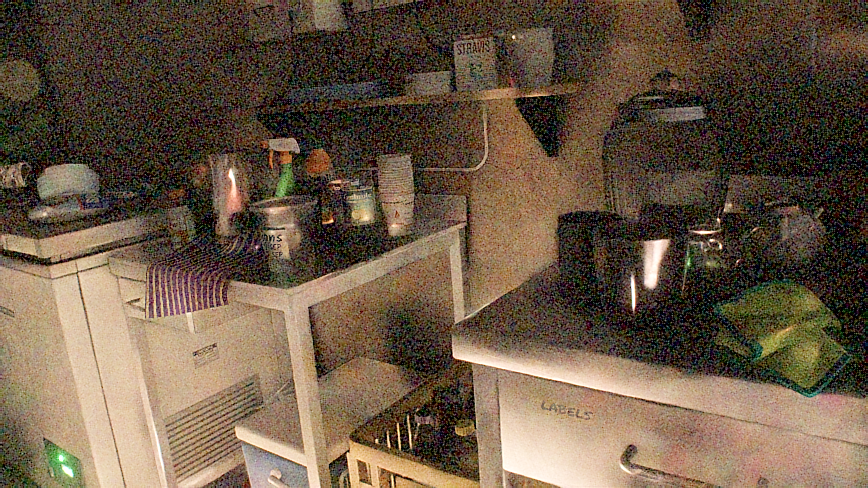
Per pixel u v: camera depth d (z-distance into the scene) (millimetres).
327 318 1907
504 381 699
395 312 1734
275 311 1928
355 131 1668
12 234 1469
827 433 505
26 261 1464
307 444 1163
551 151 1344
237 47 1867
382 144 1624
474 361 707
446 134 1501
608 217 788
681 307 712
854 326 620
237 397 1829
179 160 2178
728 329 578
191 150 2122
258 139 1905
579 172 1326
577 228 734
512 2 1325
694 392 565
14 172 1995
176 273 1261
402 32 1507
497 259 1498
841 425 498
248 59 1850
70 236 1422
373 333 1805
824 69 1026
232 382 1817
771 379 529
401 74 1538
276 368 1947
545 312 733
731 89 1118
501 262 1493
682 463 596
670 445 599
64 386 1505
